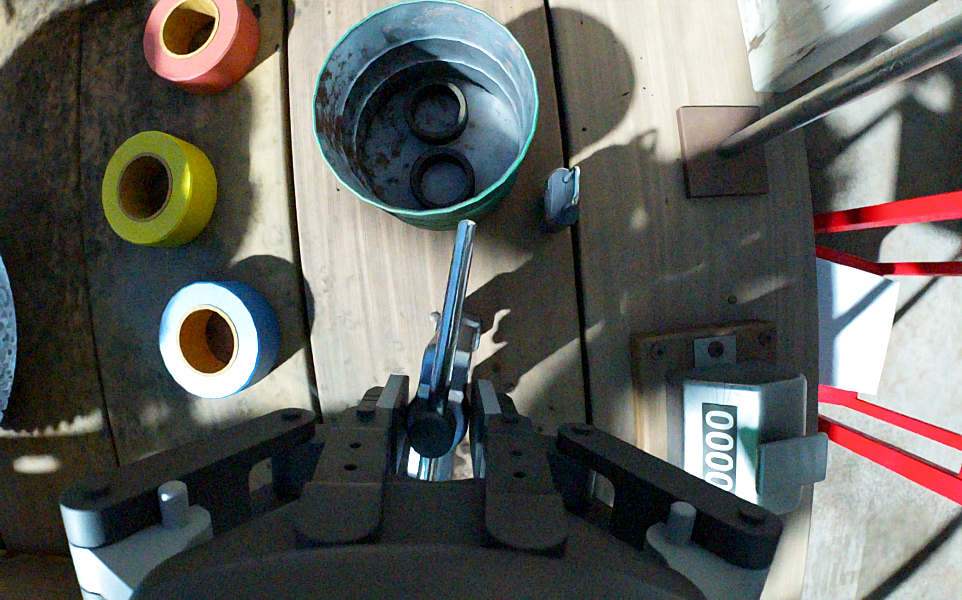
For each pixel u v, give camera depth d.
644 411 0.214
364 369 0.229
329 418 0.231
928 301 1.047
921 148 1.014
